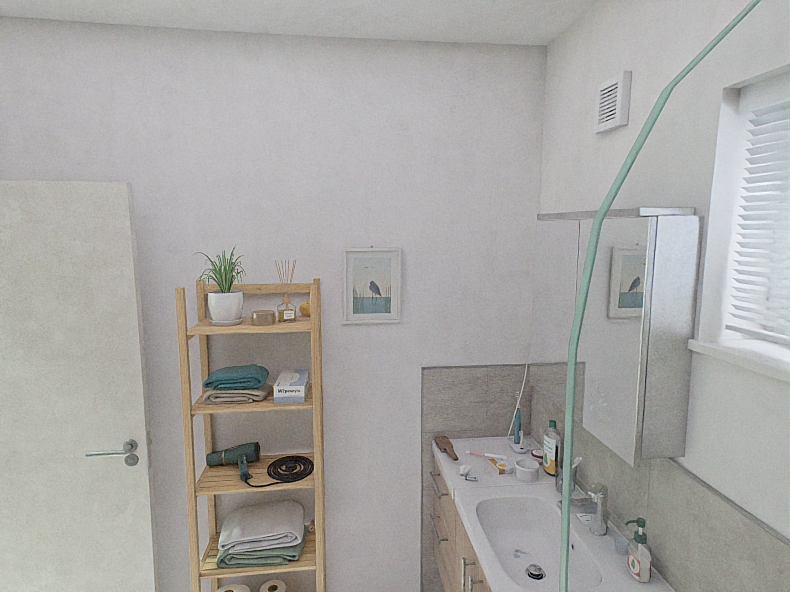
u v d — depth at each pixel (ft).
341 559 7.685
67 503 6.439
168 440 7.114
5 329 6.078
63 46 6.281
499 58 6.916
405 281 7.197
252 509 7.145
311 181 6.846
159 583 7.392
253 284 6.839
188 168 6.639
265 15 5.979
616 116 5.118
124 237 6.040
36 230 5.950
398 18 6.046
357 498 7.578
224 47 6.489
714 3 3.970
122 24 6.315
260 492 7.383
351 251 6.945
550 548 5.704
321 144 6.794
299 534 6.653
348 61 6.688
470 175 7.094
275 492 7.410
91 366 6.222
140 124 6.499
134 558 6.616
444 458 6.986
